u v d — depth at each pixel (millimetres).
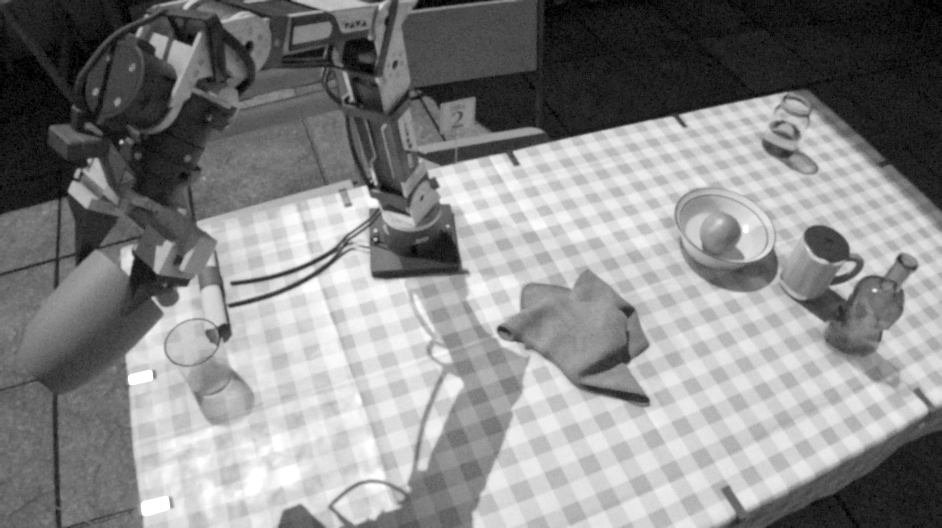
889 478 1609
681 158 1275
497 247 1100
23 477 1519
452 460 851
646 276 1071
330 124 2486
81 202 557
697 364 961
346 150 2387
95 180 570
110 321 538
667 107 2649
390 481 828
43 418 1631
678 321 1013
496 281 1052
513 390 924
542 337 974
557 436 879
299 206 1143
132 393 888
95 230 572
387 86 768
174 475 815
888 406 918
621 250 1106
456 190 1186
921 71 3018
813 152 1313
